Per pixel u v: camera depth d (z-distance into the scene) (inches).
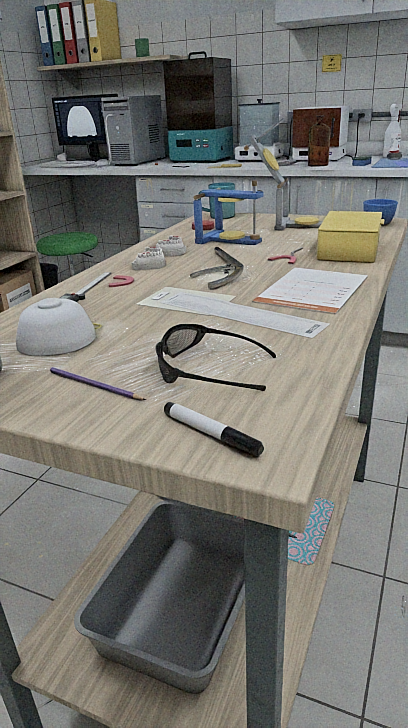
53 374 27.75
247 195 47.45
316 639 50.49
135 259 47.00
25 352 30.02
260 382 25.85
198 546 49.23
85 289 39.67
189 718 35.71
